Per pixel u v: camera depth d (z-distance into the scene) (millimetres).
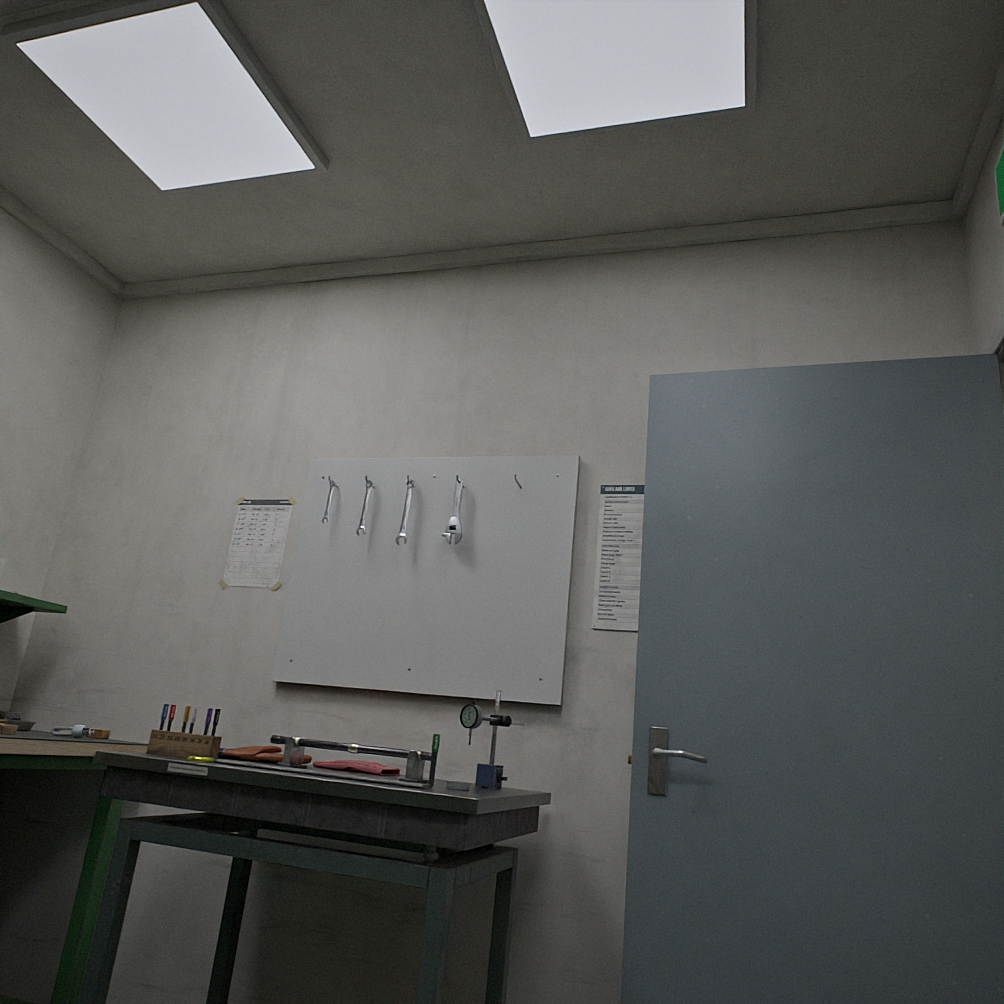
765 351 2278
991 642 1702
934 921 1583
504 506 2334
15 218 2683
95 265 2973
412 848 1980
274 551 2555
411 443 2532
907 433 1895
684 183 2272
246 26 1911
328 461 2568
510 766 2121
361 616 2358
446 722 2211
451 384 2558
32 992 2321
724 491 1997
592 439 2351
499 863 1793
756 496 1966
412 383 2604
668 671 1903
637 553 2198
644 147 2155
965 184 2099
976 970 1537
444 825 1491
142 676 2554
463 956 2006
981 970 1535
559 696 2111
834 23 1748
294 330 2825
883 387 1948
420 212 2516
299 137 2195
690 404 2100
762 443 2004
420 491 2433
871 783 1693
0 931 2415
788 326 2281
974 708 1674
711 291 2389
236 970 2165
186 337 2971
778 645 1841
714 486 2009
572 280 2547
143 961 2251
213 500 2693
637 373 2375
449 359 2591
